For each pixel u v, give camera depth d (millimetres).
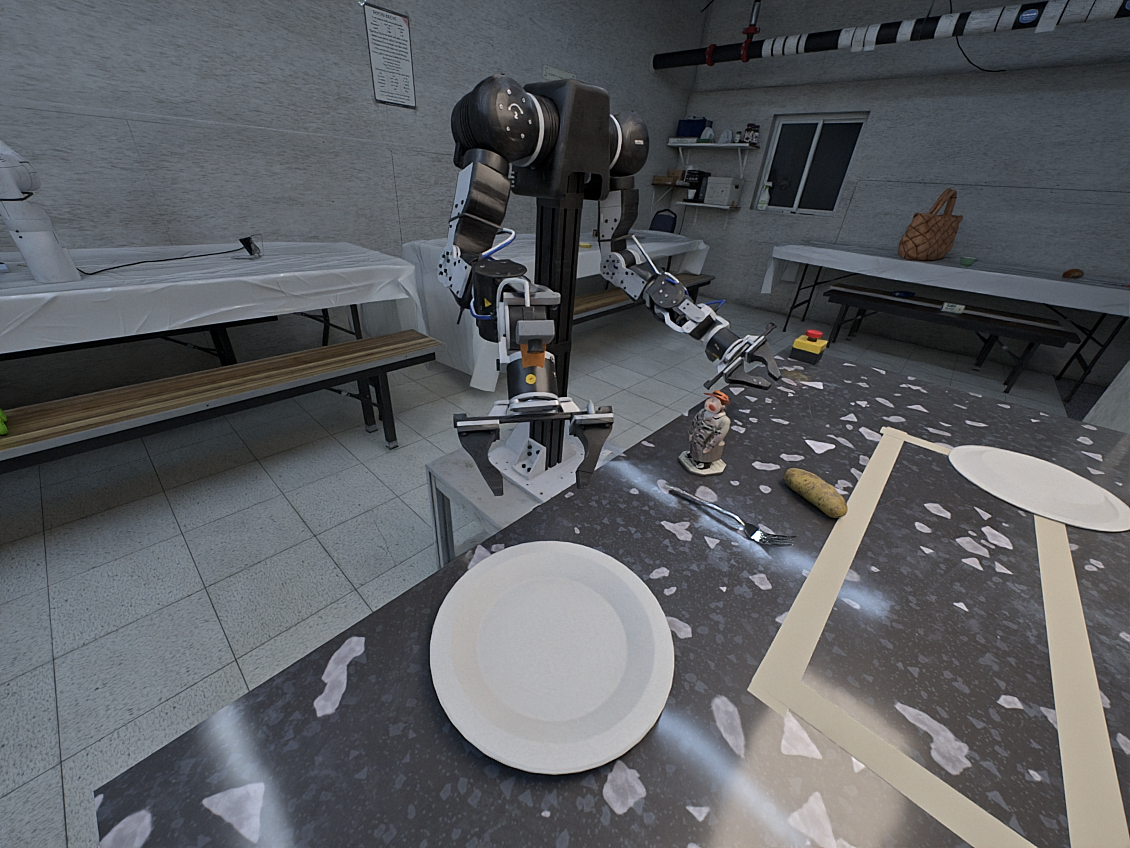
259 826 286
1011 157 3230
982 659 428
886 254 3680
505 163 626
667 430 793
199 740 326
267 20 2031
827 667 410
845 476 698
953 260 3565
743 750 344
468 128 608
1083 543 591
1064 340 2748
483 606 436
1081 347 3201
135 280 1360
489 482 432
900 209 3745
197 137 2008
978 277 2992
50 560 1293
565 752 318
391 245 2862
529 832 292
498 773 320
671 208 5116
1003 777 339
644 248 2981
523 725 340
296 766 316
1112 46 2832
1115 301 2624
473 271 547
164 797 296
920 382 1099
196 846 276
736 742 348
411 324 2126
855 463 735
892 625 455
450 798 305
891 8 3443
